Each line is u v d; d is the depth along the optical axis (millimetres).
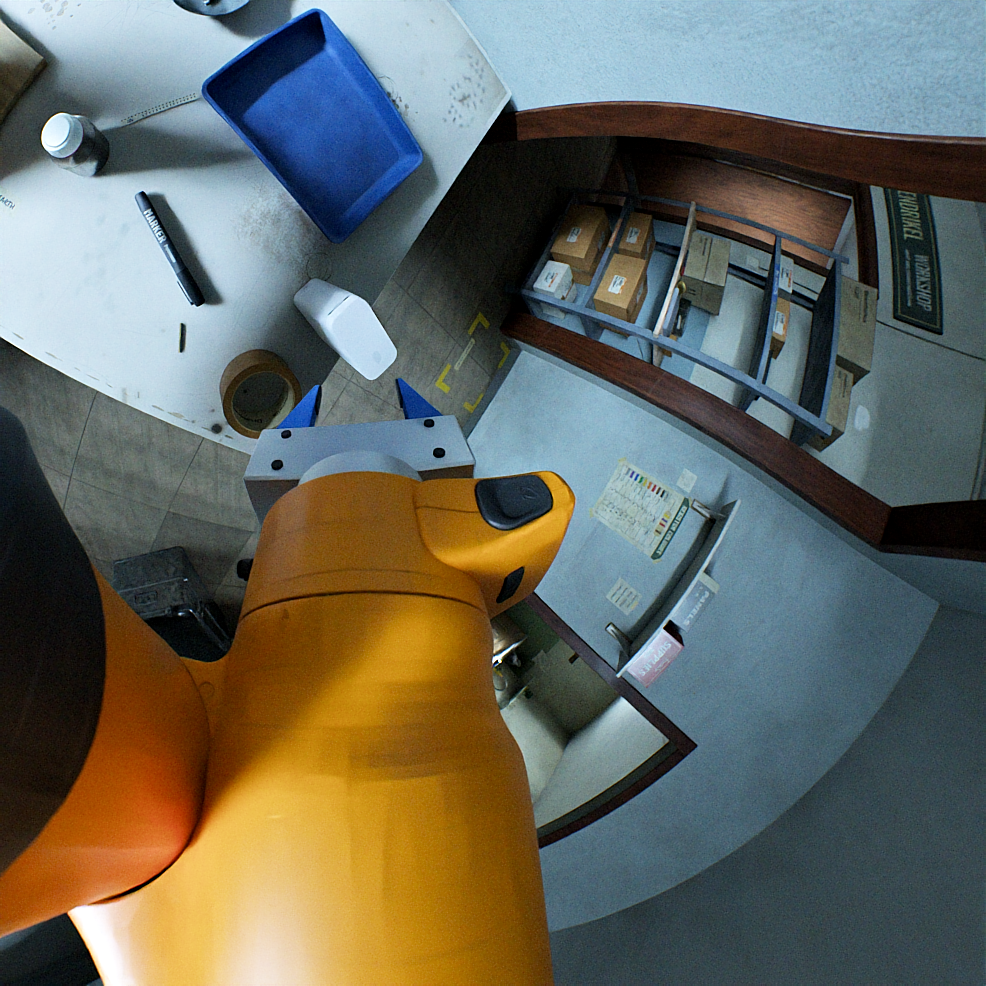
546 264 1609
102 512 1067
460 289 1543
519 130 515
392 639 61
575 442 1430
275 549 92
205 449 1214
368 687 51
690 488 907
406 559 80
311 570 78
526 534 91
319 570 77
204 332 368
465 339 1688
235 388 363
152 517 1193
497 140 582
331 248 406
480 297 1631
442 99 389
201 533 1344
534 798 1181
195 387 386
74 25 146
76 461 954
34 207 218
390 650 59
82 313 287
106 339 311
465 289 1559
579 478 1342
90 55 179
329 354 462
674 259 1275
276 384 440
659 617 706
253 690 56
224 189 319
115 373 329
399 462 139
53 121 142
